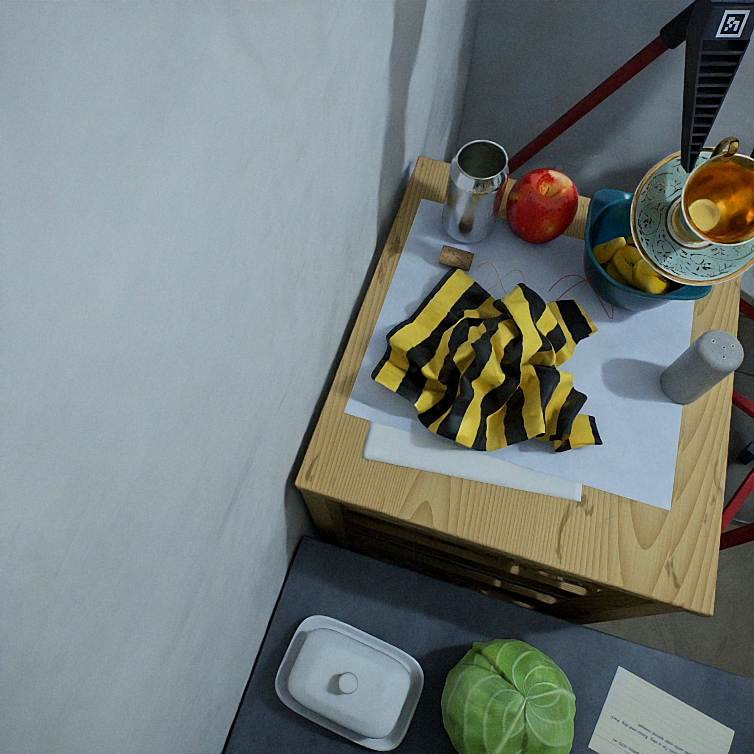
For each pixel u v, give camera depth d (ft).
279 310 1.485
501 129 4.312
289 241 1.408
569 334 2.258
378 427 2.155
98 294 0.750
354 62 1.499
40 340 0.670
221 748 2.347
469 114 4.283
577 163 4.366
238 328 1.250
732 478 5.518
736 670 4.863
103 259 0.739
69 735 1.015
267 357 1.500
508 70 3.886
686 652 4.917
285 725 2.397
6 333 0.616
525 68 3.836
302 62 1.172
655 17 3.314
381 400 2.195
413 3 1.928
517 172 4.618
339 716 2.240
